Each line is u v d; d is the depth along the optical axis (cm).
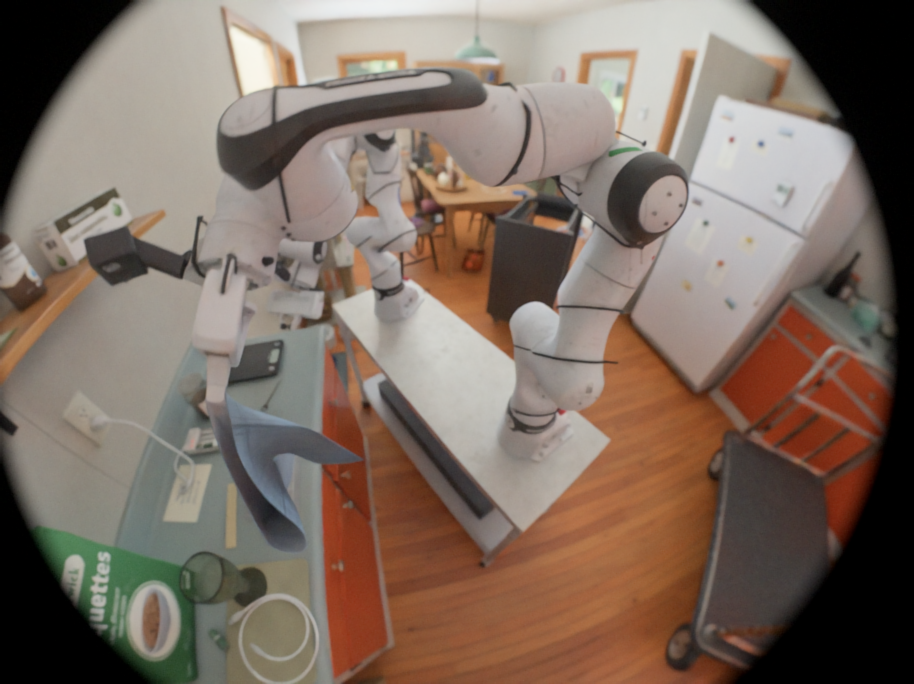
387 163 86.0
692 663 65.3
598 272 42.6
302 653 38.3
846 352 75.9
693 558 106.0
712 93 122.8
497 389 92.1
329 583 54.3
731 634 56.9
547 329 55.0
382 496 137.7
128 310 59.9
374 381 163.5
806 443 110.8
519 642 91.4
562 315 48.6
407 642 92.1
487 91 24.3
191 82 85.9
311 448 44.9
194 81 87.9
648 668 76.9
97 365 48.3
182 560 47.5
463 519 110.9
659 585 100.3
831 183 75.1
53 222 32.5
